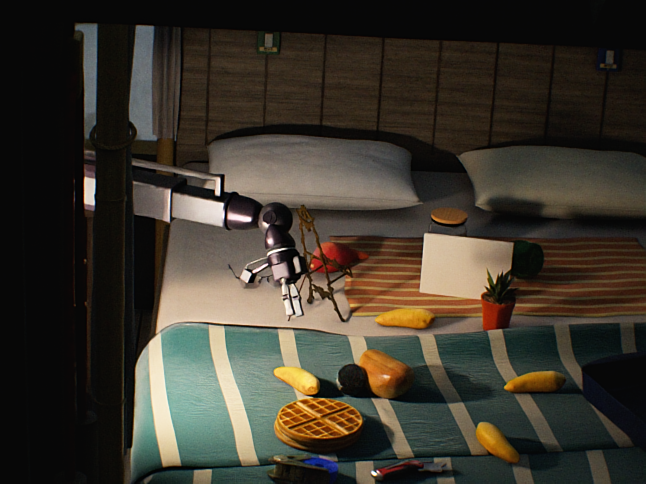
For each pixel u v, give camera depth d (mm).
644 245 4472
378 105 4876
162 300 4033
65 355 741
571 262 4325
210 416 3440
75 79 706
